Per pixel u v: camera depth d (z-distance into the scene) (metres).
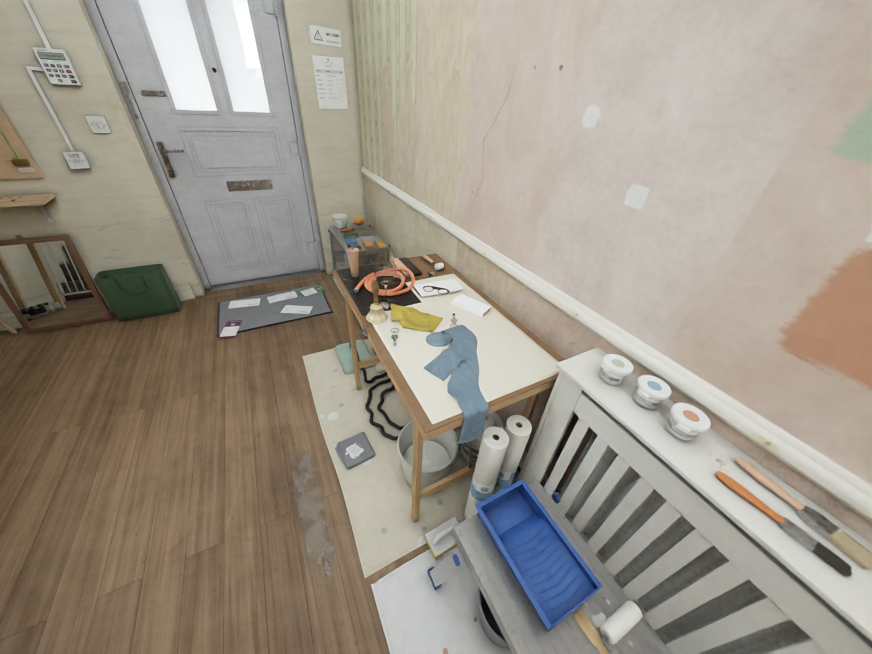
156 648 0.994
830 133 0.515
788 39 0.531
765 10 0.546
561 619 0.680
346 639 1.033
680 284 0.759
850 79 0.487
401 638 1.039
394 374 0.986
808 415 0.615
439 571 1.026
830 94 0.507
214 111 2.148
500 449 0.993
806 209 0.557
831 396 0.582
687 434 0.716
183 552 1.199
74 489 1.359
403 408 1.796
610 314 0.941
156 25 1.854
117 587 1.107
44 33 1.616
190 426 1.634
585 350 1.053
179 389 1.824
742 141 0.608
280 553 1.212
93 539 1.217
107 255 2.200
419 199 1.874
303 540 1.251
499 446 0.999
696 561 0.795
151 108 2.011
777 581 0.579
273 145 2.400
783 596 0.576
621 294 0.896
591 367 0.924
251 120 2.265
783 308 0.611
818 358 0.586
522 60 1.009
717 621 0.698
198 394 1.802
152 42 1.869
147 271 2.315
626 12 0.728
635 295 0.861
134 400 1.746
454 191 1.525
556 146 0.972
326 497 1.387
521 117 1.065
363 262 3.106
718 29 0.602
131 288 2.212
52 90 1.722
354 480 1.451
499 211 1.272
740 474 0.675
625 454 0.806
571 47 0.860
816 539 0.568
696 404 0.789
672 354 0.812
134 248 2.248
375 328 1.171
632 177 0.799
